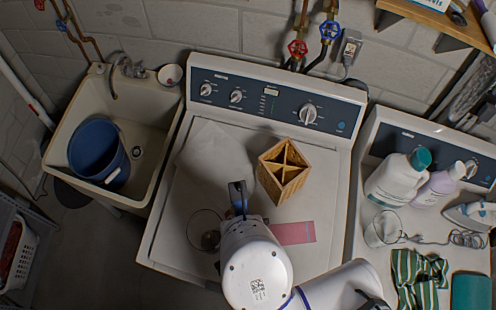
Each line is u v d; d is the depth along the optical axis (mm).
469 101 766
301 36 815
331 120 975
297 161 879
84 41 1132
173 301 1601
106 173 1146
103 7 1034
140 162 1405
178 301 1602
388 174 775
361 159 991
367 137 953
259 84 971
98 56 1326
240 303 333
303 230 872
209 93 1016
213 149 999
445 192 770
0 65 1059
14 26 1241
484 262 803
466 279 740
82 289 1601
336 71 1026
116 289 1617
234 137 1022
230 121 1079
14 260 1336
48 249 1704
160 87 1225
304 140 1042
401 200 840
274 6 872
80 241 1745
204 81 1013
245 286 334
